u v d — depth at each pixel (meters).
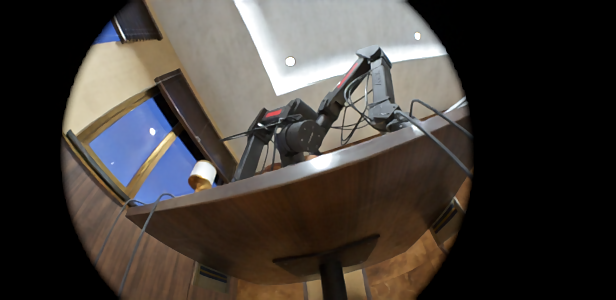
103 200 0.505
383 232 0.314
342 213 0.235
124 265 0.469
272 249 0.328
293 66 1.776
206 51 1.447
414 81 1.488
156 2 0.990
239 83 1.694
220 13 1.194
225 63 1.546
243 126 2.032
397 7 1.074
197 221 0.255
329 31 1.467
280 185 0.192
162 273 0.654
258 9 1.341
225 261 0.416
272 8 1.333
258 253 0.349
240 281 1.264
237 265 0.441
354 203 0.219
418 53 1.400
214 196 0.221
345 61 1.682
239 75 1.637
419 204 0.246
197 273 0.444
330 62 1.712
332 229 0.270
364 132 2.043
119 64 0.711
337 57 1.662
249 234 0.277
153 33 1.008
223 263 0.436
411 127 0.162
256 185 0.206
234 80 1.671
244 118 1.964
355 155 0.175
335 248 0.346
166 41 1.264
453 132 0.134
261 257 0.371
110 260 0.413
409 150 0.157
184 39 1.333
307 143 0.292
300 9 1.327
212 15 1.200
